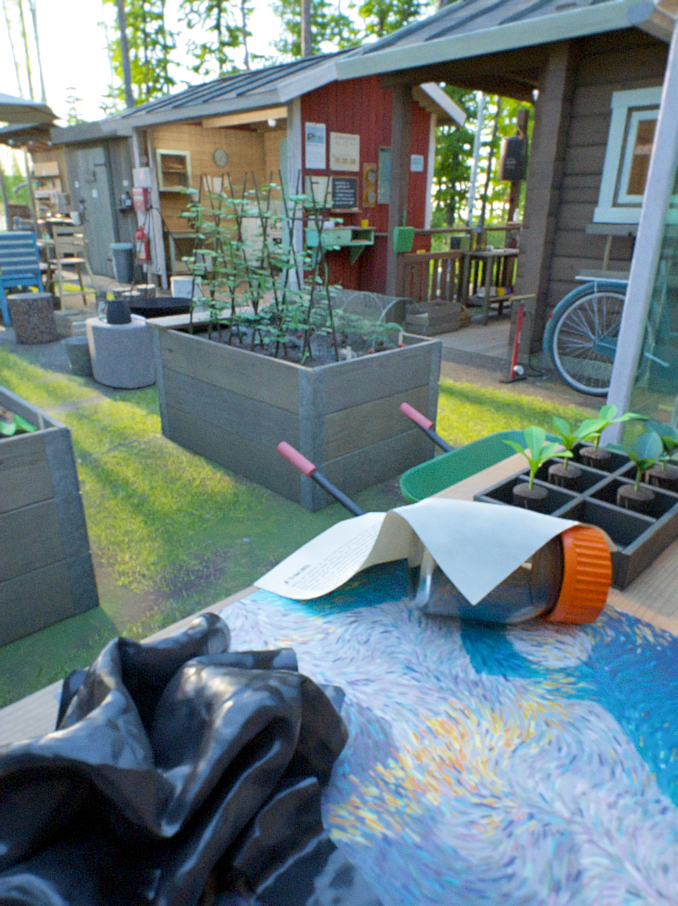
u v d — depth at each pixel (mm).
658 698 460
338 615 550
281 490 2607
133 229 9406
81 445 3137
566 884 333
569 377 4118
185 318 3123
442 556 482
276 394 2451
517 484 740
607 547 509
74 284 9307
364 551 651
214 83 8301
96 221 10048
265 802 338
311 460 2392
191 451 3085
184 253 9270
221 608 561
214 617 448
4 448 1578
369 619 545
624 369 1587
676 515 653
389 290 5691
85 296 7404
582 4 3790
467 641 519
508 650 508
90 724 302
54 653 1699
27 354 5023
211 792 333
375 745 418
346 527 700
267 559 2153
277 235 9271
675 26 1424
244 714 322
